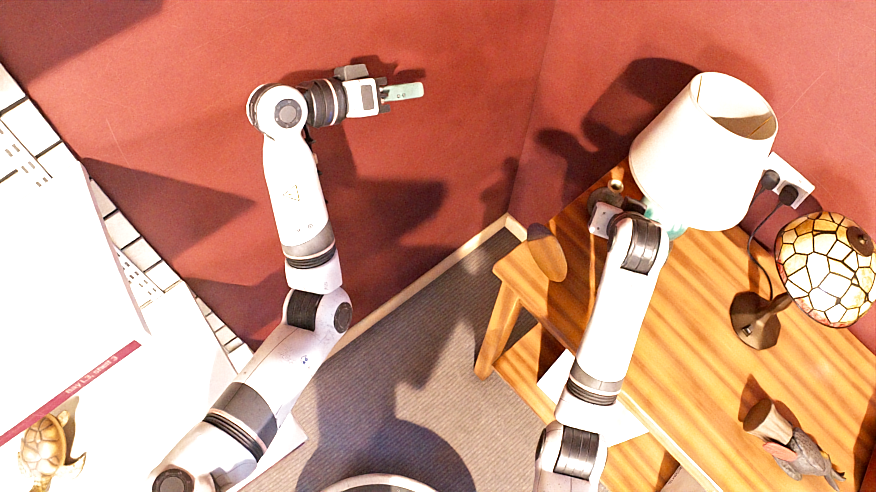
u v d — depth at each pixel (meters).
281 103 0.519
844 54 0.576
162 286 0.794
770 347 0.778
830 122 0.655
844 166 0.671
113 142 0.557
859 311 0.547
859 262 0.533
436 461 1.373
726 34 0.739
